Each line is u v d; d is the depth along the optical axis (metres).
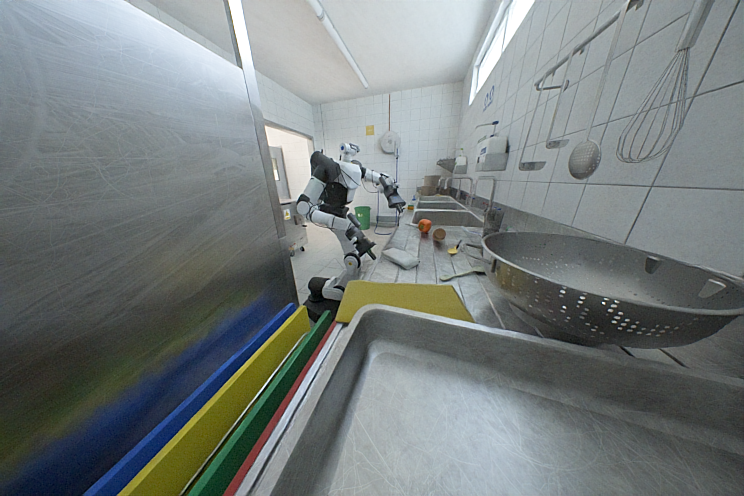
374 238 3.618
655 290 0.339
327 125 4.090
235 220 0.443
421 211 1.763
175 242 0.337
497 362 0.248
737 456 0.175
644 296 0.348
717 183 0.348
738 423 0.181
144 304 0.304
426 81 3.156
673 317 0.215
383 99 3.604
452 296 0.458
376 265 0.652
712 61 0.365
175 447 0.269
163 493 0.259
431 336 0.273
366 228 4.238
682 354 0.309
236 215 0.444
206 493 0.234
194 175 0.358
